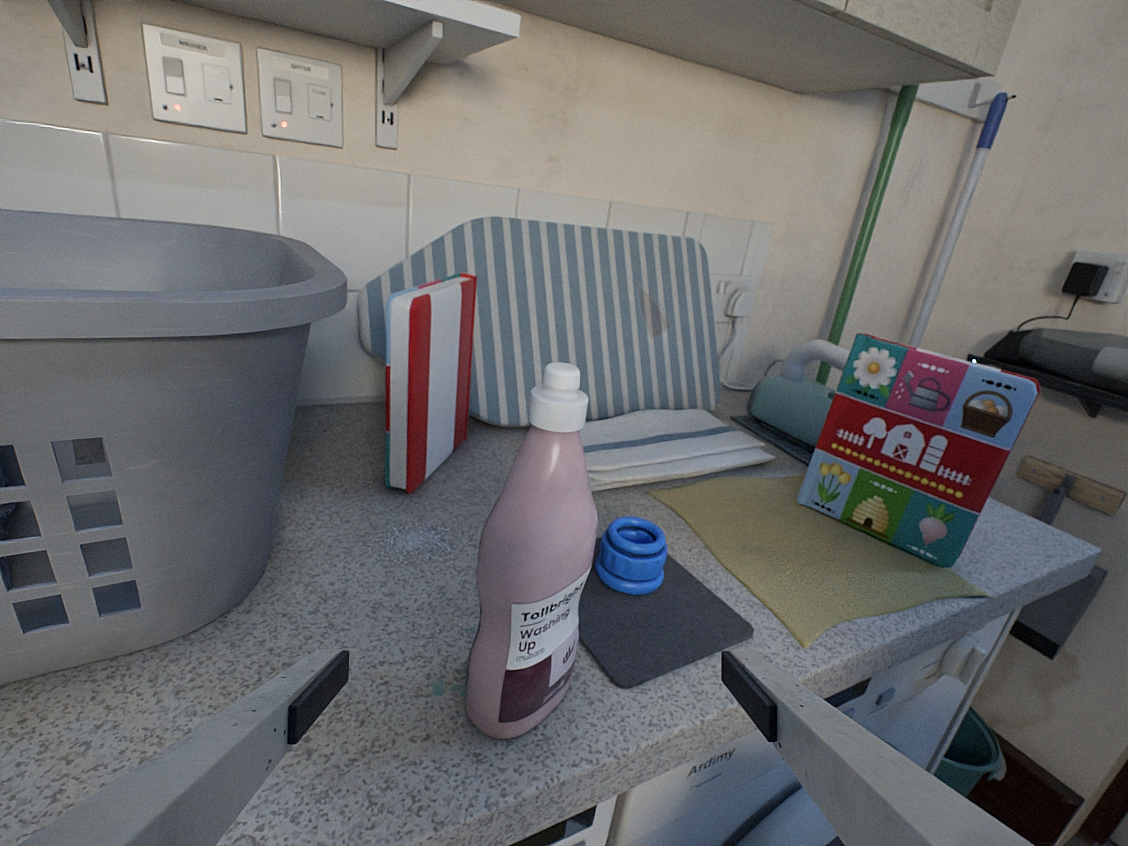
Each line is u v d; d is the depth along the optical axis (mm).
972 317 1316
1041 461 1209
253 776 104
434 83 709
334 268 388
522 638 317
